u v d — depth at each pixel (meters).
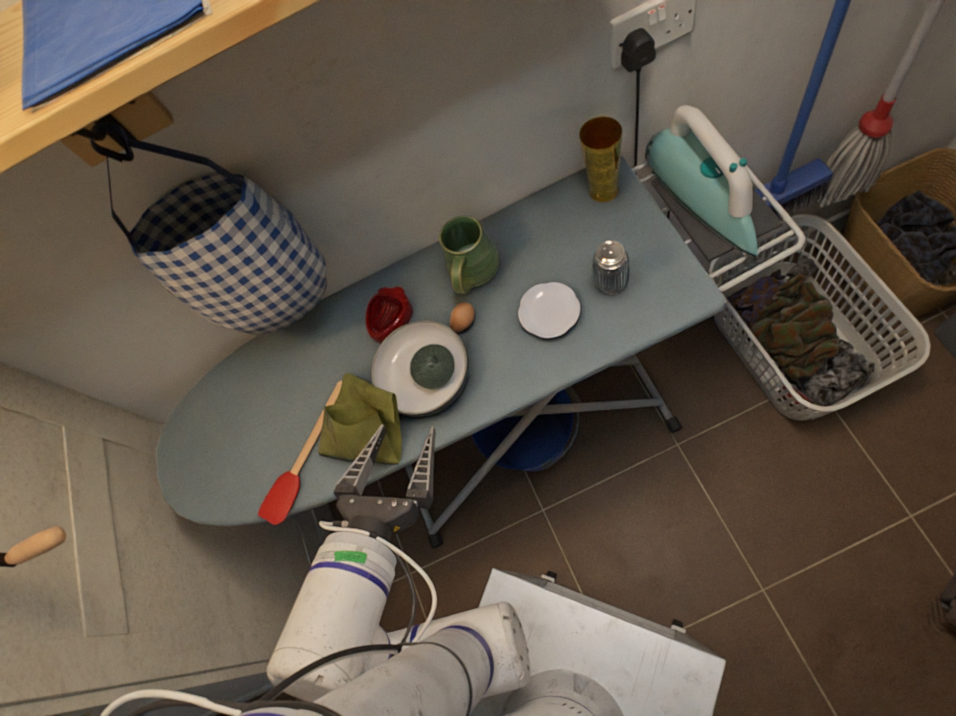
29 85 0.471
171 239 0.847
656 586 1.612
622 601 1.617
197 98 0.707
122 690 0.862
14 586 0.776
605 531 1.695
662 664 0.870
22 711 0.708
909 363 1.493
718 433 1.728
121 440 1.114
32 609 0.786
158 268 0.774
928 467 1.574
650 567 1.634
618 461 1.761
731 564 1.593
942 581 1.470
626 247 1.029
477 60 0.823
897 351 1.560
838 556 1.544
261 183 0.852
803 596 1.527
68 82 0.461
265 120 0.770
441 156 0.950
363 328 1.082
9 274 0.802
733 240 0.981
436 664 0.501
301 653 0.597
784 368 1.727
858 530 1.556
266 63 0.706
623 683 0.871
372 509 0.761
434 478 1.862
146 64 0.464
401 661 0.478
